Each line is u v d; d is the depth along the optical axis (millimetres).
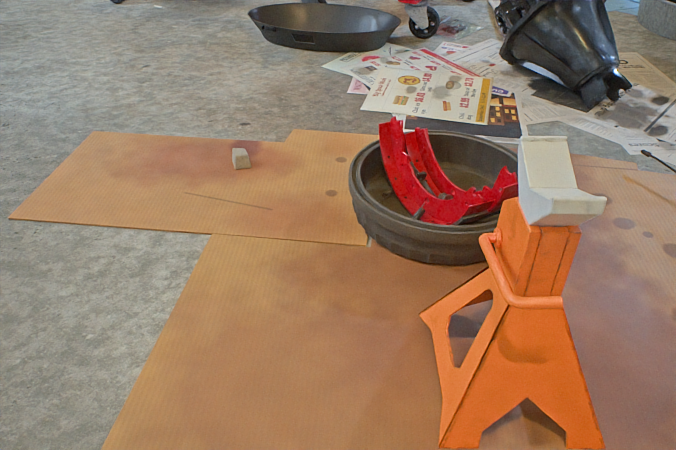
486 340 633
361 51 1624
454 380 670
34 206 1019
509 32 1384
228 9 1927
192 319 808
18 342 777
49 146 1195
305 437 664
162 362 748
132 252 928
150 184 1078
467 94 1406
